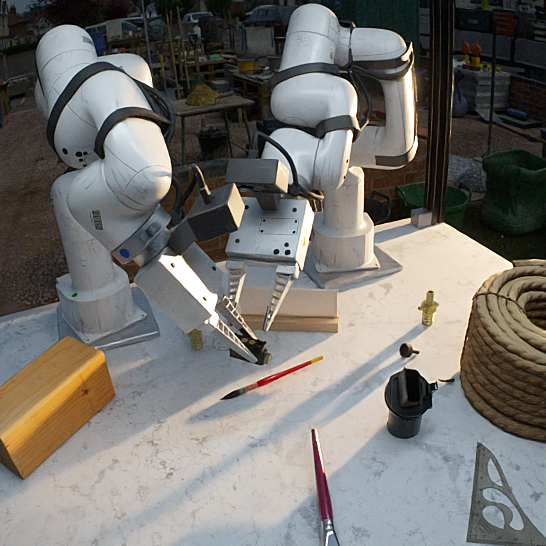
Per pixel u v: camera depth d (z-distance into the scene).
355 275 1.027
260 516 0.570
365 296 0.980
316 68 0.707
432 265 1.072
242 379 0.791
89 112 0.503
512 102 6.022
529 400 0.617
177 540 0.540
